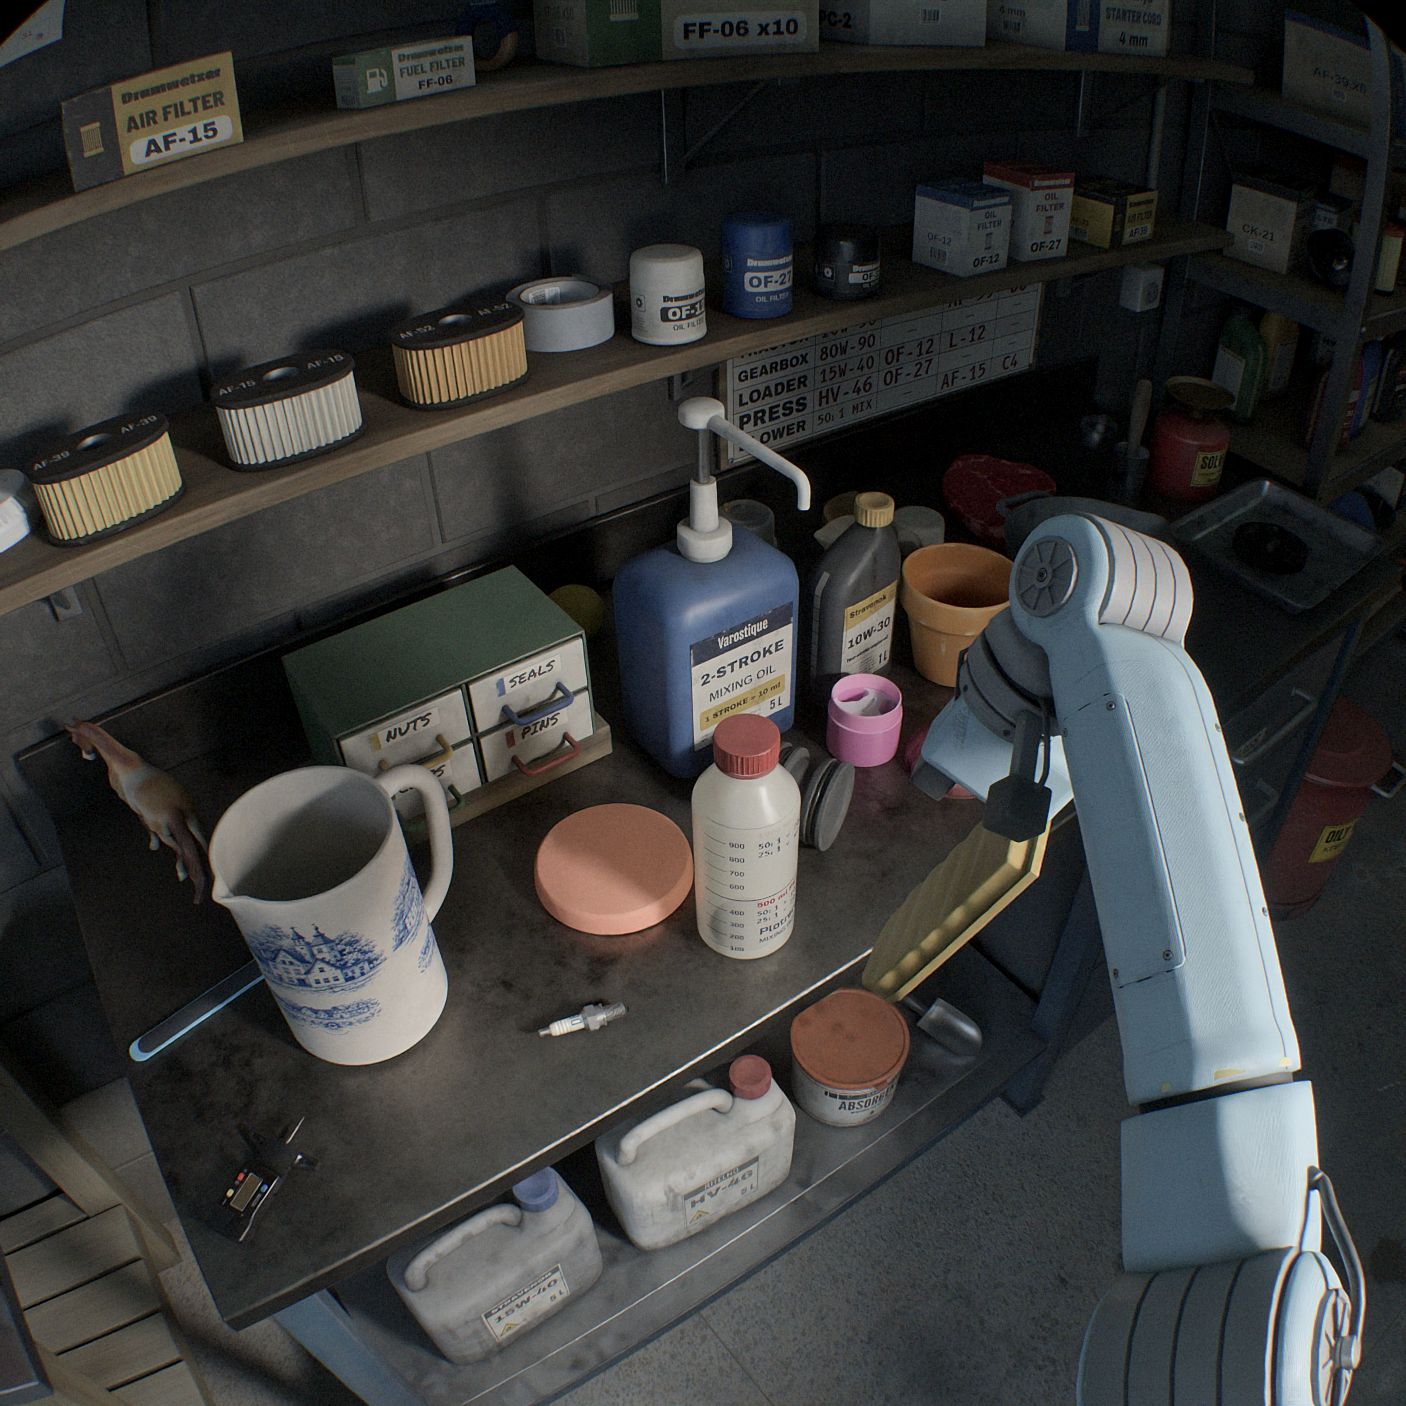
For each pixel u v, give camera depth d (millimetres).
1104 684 465
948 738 574
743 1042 918
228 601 1140
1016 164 1247
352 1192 792
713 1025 913
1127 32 1157
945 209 1179
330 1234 763
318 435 871
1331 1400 295
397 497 1202
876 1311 1510
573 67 862
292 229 959
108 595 1046
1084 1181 1655
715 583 1026
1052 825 1080
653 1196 1275
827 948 973
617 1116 860
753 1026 913
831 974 951
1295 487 1783
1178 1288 349
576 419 1290
